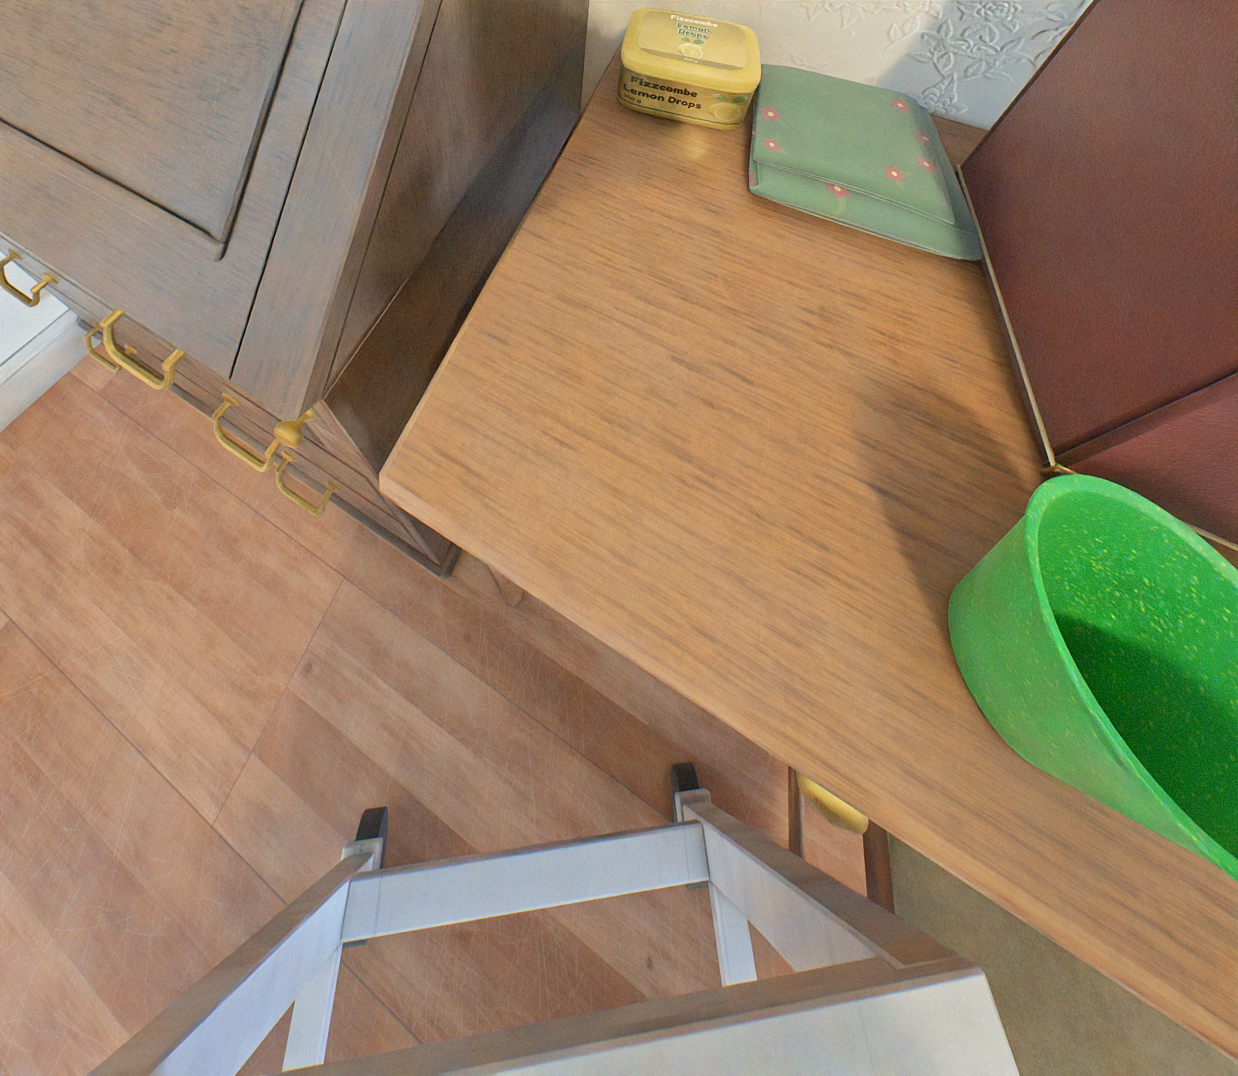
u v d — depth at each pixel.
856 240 0.375
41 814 0.530
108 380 0.851
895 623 0.219
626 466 0.258
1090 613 0.202
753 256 0.359
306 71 0.286
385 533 0.656
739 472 0.258
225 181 0.292
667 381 0.291
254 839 0.526
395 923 0.403
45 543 0.691
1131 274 0.247
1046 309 0.293
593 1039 0.185
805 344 0.312
